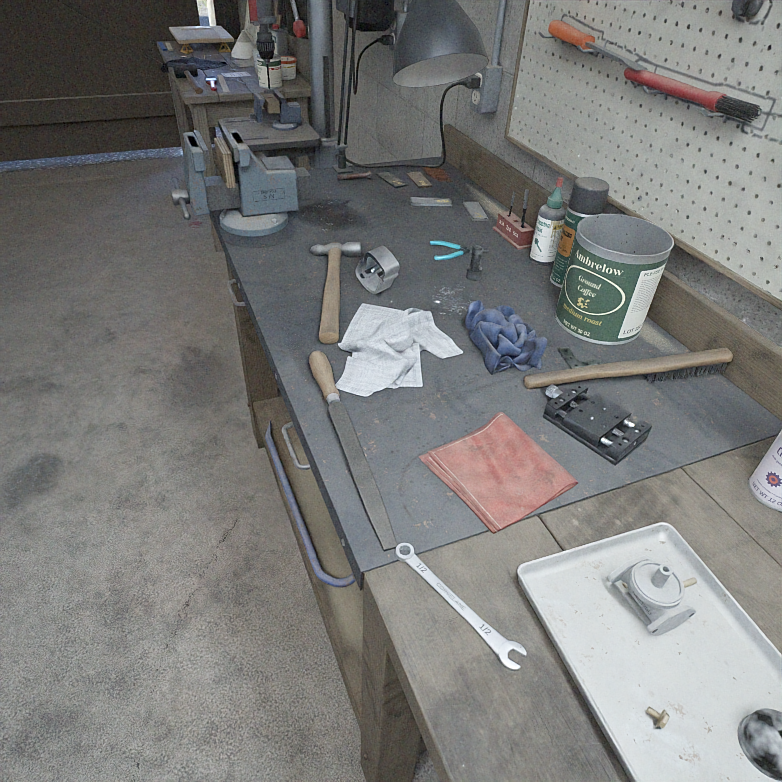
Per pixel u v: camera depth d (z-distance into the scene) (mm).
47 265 2908
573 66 1159
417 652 599
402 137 2028
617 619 631
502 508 734
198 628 1539
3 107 3613
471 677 582
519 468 784
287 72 2809
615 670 589
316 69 1762
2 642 1490
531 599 629
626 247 1058
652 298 1004
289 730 1364
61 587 1611
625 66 1040
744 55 840
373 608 660
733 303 973
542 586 657
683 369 940
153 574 1652
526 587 636
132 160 4043
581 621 628
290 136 1787
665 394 928
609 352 1008
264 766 1306
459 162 1615
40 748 1315
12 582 1616
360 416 861
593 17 1084
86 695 1403
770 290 881
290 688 1435
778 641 624
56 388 2225
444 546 702
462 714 556
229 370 2349
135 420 2113
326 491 757
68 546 1709
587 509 748
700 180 950
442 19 922
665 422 878
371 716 1031
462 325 1051
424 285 1151
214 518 1805
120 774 1283
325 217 1364
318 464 786
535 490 755
